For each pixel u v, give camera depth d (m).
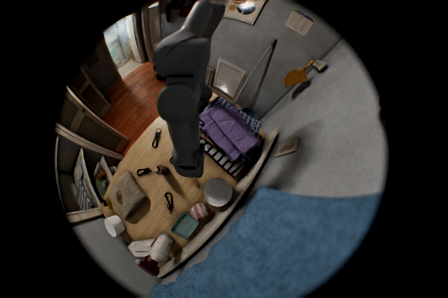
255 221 0.083
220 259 0.062
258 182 0.351
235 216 0.303
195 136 0.183
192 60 0.077
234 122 0.377
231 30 0.504
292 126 0.372
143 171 0.348
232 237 0.090
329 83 0.168
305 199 0.056
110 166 0.738
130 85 1.303
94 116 0.331
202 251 0.242
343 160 0.080
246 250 0.060
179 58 0.071
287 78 0.448
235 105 1.614
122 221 0.234
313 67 0.390
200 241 0.258
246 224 0.093
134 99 1.267
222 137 0.354
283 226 0.050
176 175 0.383
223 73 1.165
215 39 0.694
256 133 0.421
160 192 0.348
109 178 0.533
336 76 0.112
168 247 0.220
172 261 0.220
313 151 0.181
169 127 0.153
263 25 0.303
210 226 0.307
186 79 0.104
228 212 0.308
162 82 1.486
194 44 0.062
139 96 1.305
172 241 0.277
